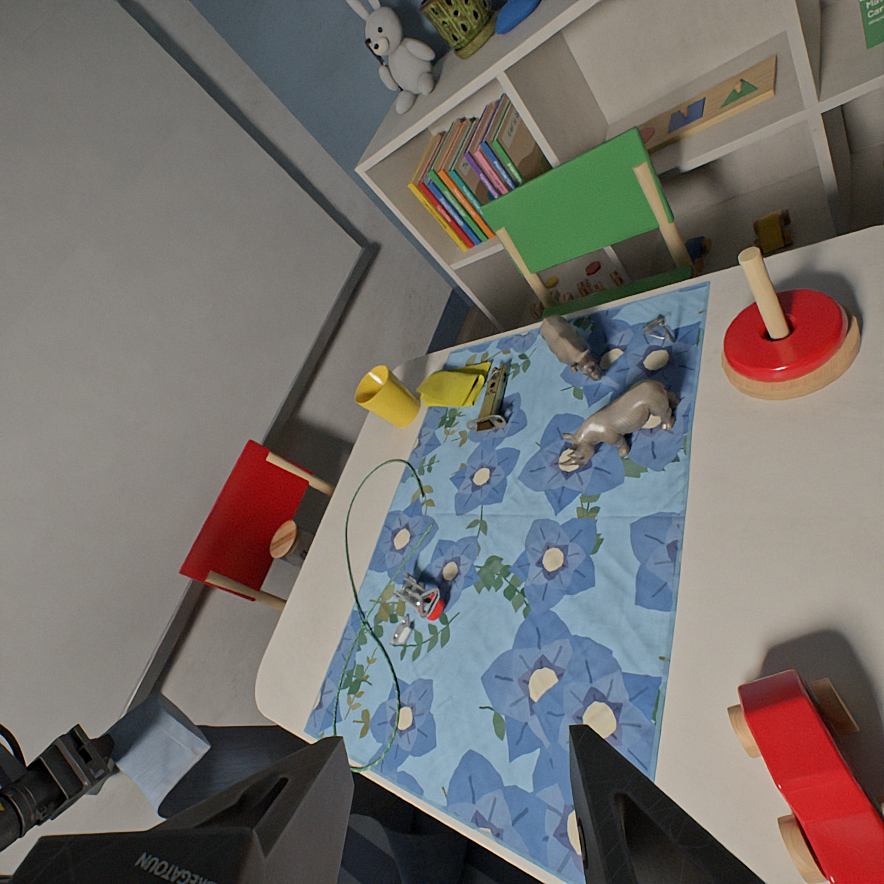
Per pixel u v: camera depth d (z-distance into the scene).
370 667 0.635
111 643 1.042
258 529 1.175
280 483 1.223
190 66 1.285
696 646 0.418
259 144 1.403
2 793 0.570
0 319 0.956
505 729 0.484
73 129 1.062
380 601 0.684
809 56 0.793
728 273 0.592
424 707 0.554
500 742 0.480
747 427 0.484
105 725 1.025
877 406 0.422
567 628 0.496
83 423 1.036
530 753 0.458
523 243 1.053
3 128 0.981
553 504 0.583
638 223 0.925
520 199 0.980
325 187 1.548
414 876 0.902
